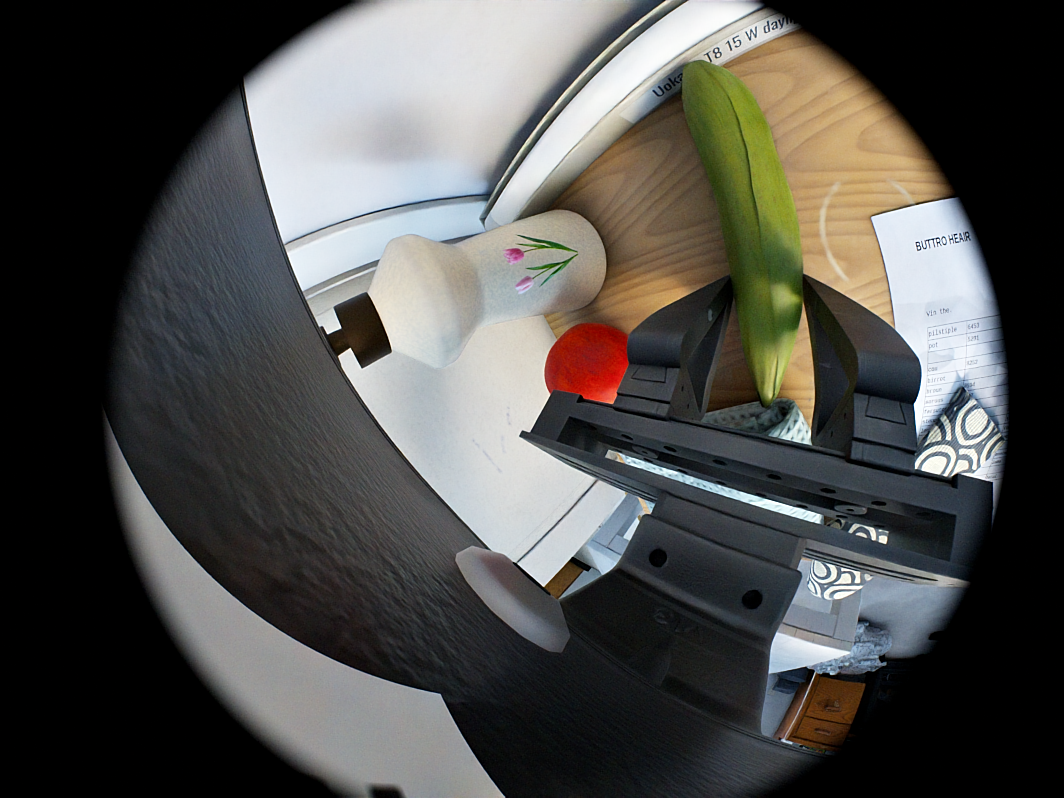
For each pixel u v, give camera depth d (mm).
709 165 59
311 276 130
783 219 52
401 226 157
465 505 242
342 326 70
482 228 236
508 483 275
